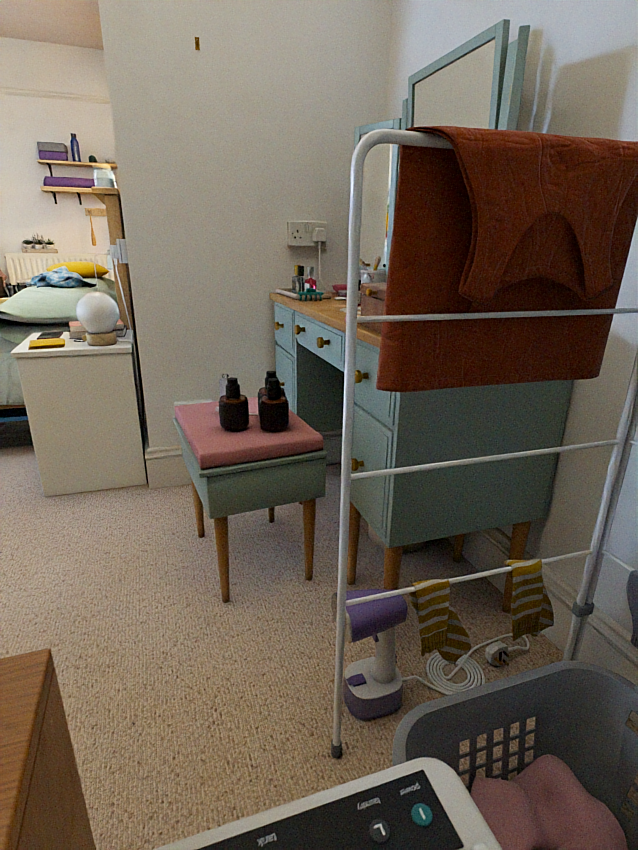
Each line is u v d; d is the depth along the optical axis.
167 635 1.251
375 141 0.600
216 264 1.801
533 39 1.135
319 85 1.713
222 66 1.604
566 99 1.066
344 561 0.803
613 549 1.067
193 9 1.530
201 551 1.592
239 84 1.636
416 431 1.020
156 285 1.759
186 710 1.052
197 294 1.814
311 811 0.404
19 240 4.817
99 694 1.085
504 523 1.195
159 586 1.428
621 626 1.067
